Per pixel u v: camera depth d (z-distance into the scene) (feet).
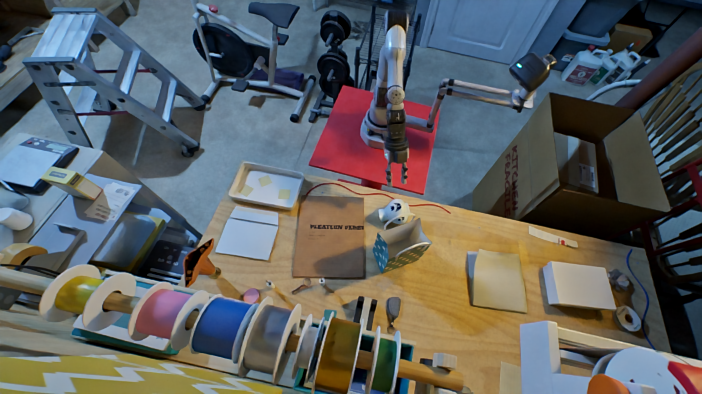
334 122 3.886
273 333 1.088
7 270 1.188
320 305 2.890
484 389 2.679
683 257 5.060
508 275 3.176
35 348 1.335
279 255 3.082
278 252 3.096
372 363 1.128
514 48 9.003
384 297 2.980
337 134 3.797
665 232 5.286
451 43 9.272
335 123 3.879
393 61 2.584
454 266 3.196
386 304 2.950
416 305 2.971
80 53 4.824
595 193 4.131
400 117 2.622
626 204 3.620
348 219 3.324
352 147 3.722
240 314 1.131
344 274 3.033
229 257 3.025
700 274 4.385
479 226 3.447
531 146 4.639
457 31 8.915
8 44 6.972
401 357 1.807
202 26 6.523
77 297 1.130
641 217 3.805
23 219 3.422
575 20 8.298
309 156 7.188
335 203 3.404
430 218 3.439
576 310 3.089
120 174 4.387
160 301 1.137
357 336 1.120
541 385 1.393
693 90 9.758
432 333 2.861
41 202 3.644
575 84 9.321
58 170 3.376
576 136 5.048
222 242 3.069
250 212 3.239
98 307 1.135
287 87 7.733
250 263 3.016
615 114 4.553
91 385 0.469
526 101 2.858
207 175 6.702
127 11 8.902
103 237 3.479
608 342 1.467
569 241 3.439
